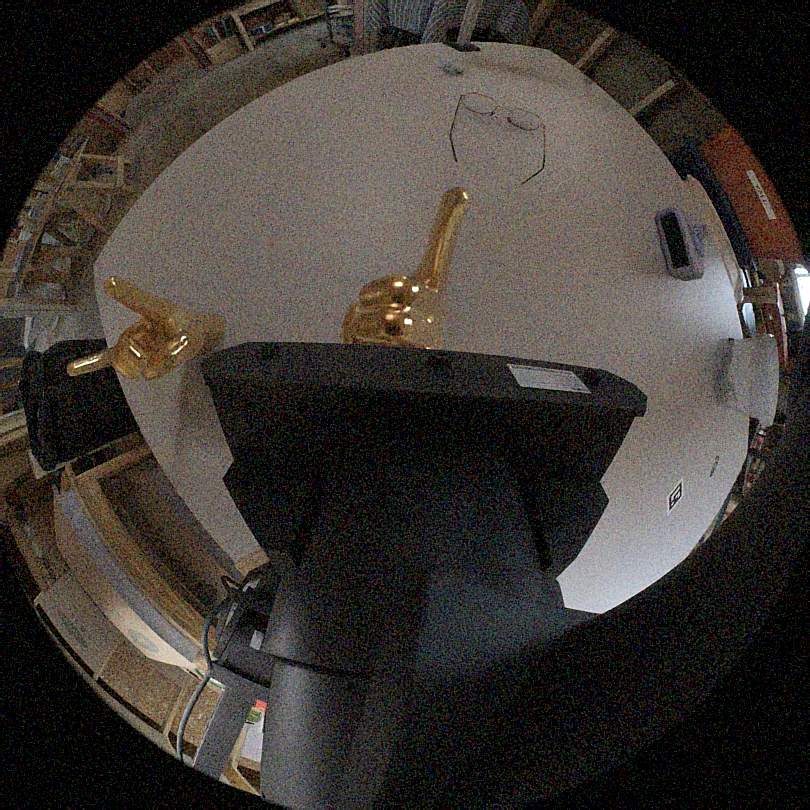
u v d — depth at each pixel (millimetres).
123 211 851
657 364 324
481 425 63
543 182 279
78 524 273
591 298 306
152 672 513
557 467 69
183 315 201
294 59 720
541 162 273
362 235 286
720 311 315
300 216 278
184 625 403
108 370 613
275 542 53
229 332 295
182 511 725
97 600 286
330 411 63
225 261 281
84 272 880
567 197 283
